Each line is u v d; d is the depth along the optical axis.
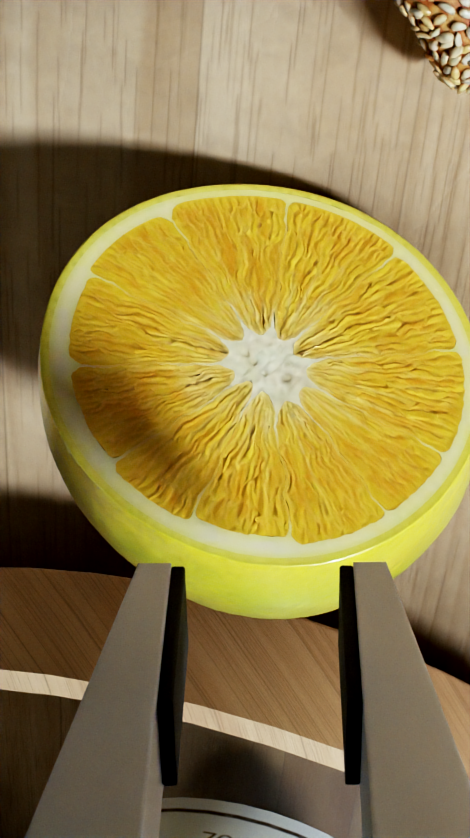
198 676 0.330
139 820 0.177
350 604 0.217
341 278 0.285
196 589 0.266
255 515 0.258
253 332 0.277
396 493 0.264
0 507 0.387
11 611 0.349
